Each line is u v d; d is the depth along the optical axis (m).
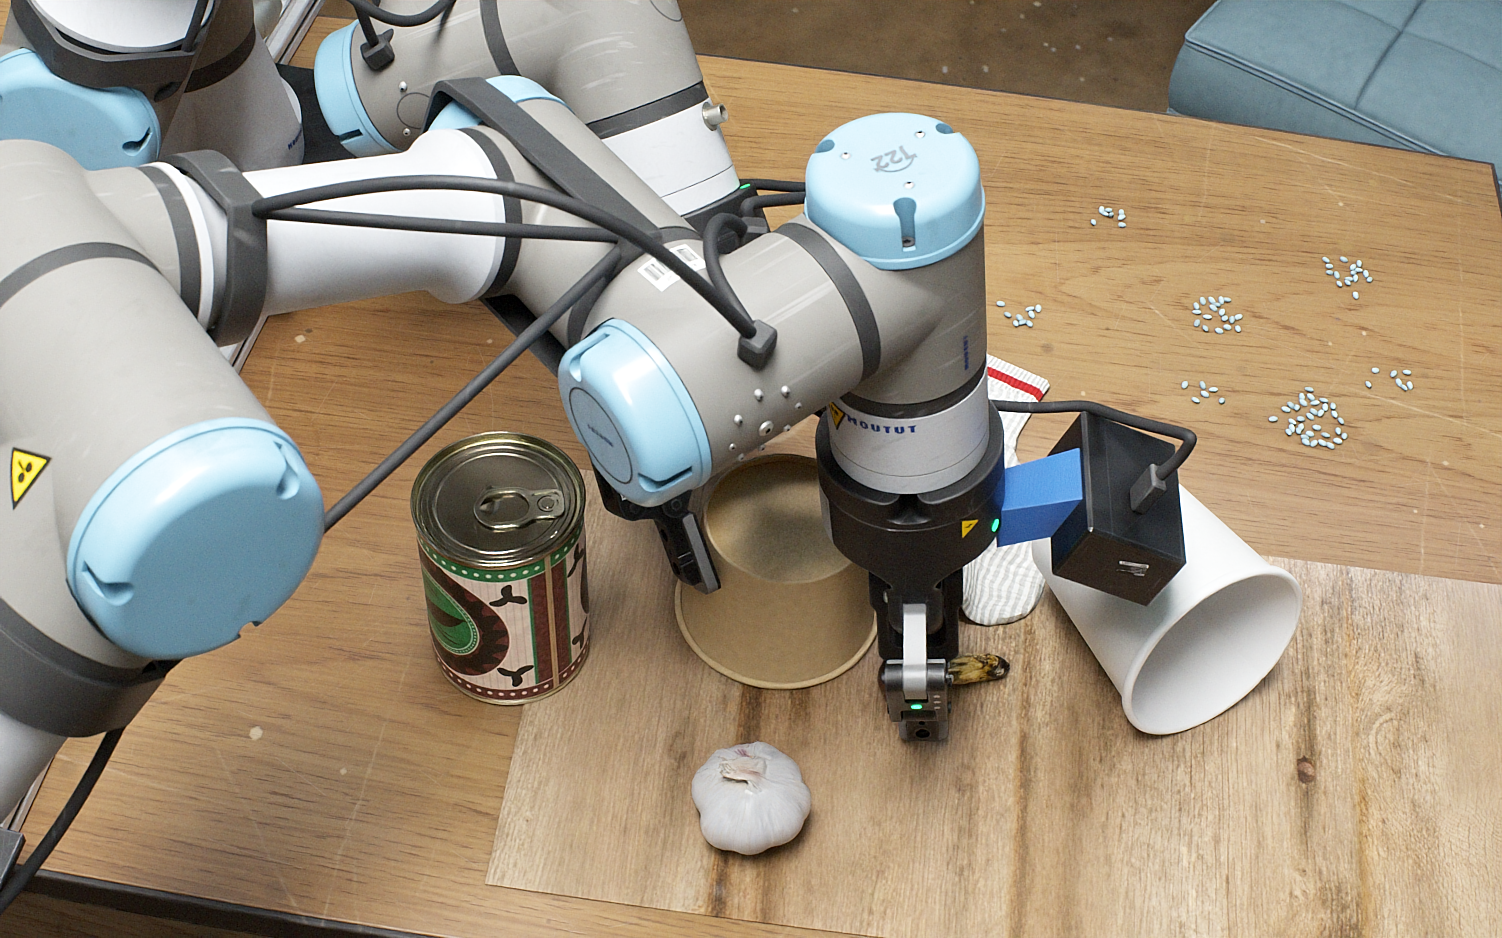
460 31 0.873
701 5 2.504
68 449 0.557
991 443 0.815
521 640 0.905
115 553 0.542
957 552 0.822
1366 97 1.831
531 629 0.901
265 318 1.090
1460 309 1.147
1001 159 1.207
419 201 0.714
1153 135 1.231
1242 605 0.961
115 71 0.876
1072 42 2.496
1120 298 1.136
